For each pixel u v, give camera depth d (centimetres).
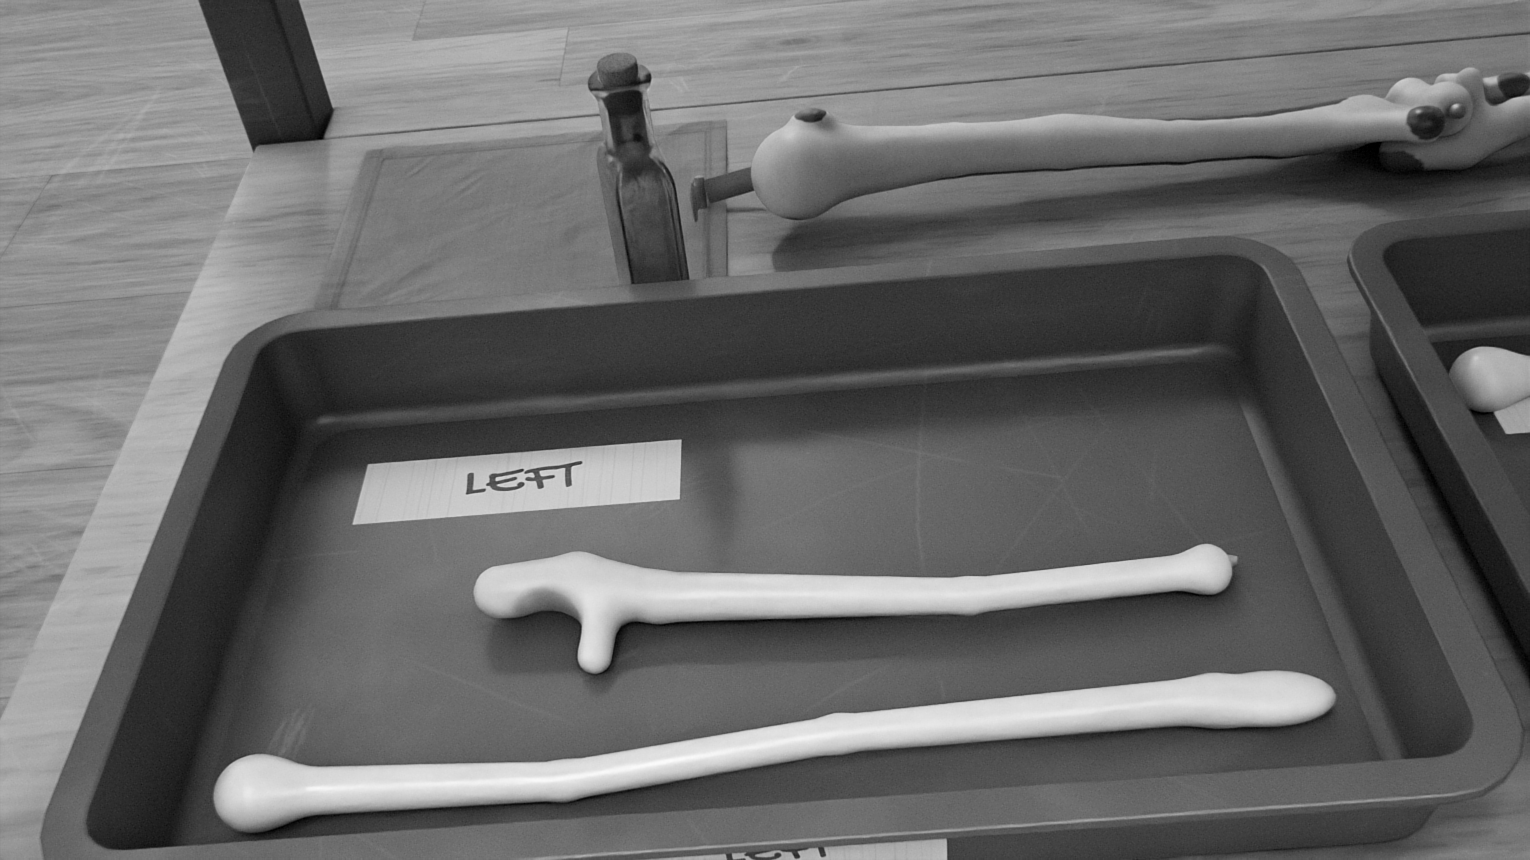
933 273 60.0
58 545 92.2
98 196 123.3
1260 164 72.9
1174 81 79.5
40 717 53.1
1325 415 52.7
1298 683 47.2
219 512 54.6
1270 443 57.4
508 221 74.4
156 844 47.1
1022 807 41.2
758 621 53.1
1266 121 70.4
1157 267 59.8
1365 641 49.4
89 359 106.4
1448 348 61.0
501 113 83.0
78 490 95.9
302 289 71.7
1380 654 48.3
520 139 80.4
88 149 129.4
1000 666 50.7
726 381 62.5
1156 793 41.2
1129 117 77.2
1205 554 51.5
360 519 58.7
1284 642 50.5
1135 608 52.1
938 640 51.8
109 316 110.2
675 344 61.5
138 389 103.3
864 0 138.4
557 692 51.5
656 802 47.8
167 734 48.8
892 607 51.5
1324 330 55.3
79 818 43.5
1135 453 58.0
